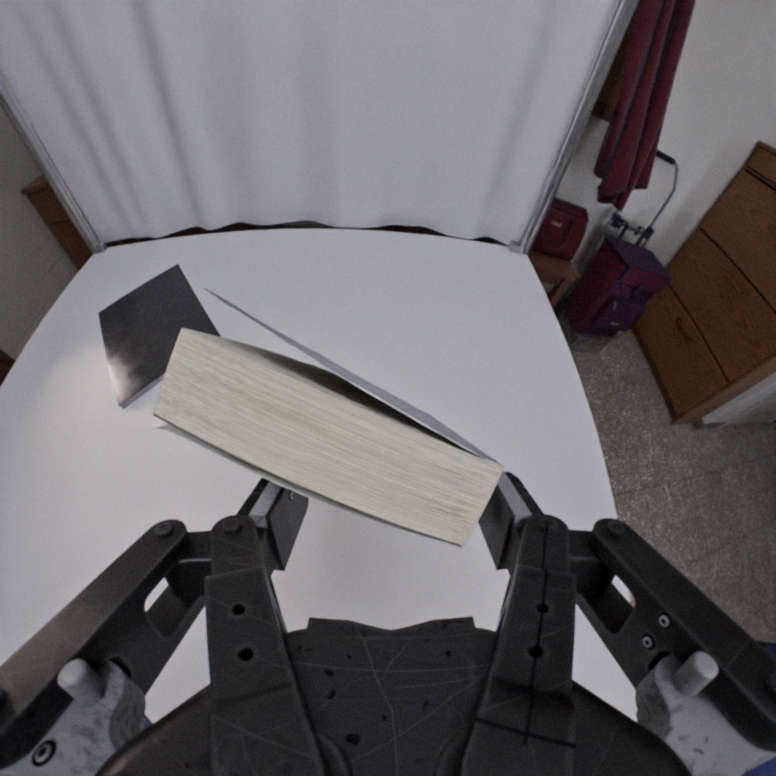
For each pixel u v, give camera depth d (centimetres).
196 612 5.7
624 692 18.9
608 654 21.4
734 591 78.6
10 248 53.1
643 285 99.4
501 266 52.1
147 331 35.3
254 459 8.3
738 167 70.6
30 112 21.6
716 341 96.4
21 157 47.6
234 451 8.3
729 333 89.3
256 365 8.3
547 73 28.9
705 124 61.7
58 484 23.3
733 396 99.6
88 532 21.8
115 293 39.9
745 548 89.7
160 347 34.2
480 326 43.2
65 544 20.3
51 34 15.2
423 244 52.6
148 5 16.9
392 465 8.4
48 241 67.7
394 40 26.1
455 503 8.5
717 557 87.9
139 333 35.0
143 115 29.4
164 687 16.0
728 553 88.7
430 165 44.9
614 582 25.9
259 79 29.1
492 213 52.3
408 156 43.1
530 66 27.8
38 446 24.8
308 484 8.4
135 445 28.1
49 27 14.4
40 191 51.7
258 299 41.5
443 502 8.5
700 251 99.6
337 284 44.5
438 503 8.5
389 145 40.6
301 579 24.4
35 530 19.9
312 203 50.4
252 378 8.3
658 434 120.7
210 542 6.5
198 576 5.9
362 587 24.7
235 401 8.3
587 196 100.0
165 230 48.5
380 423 8.4
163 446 28.7
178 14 19.1
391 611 23.8
